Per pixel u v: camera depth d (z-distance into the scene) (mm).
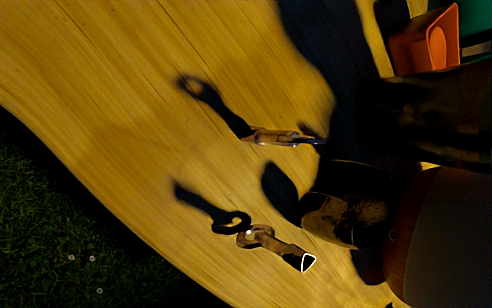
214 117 156
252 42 163
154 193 142
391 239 253
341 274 244
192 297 839
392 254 243
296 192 196
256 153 174
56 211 596
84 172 120
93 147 122
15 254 553
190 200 153
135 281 730
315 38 192
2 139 518
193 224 156
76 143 117
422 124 170
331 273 234
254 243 154
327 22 198
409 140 185
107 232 678
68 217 615
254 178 175
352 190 216
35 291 582
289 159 189
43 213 578
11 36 97
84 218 640
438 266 201
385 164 264
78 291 638
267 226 168
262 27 166
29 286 574
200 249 160
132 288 726
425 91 167
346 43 213
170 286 794
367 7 228
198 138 152
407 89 181
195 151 152
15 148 532
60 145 112
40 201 564
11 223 542
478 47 433
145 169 138
